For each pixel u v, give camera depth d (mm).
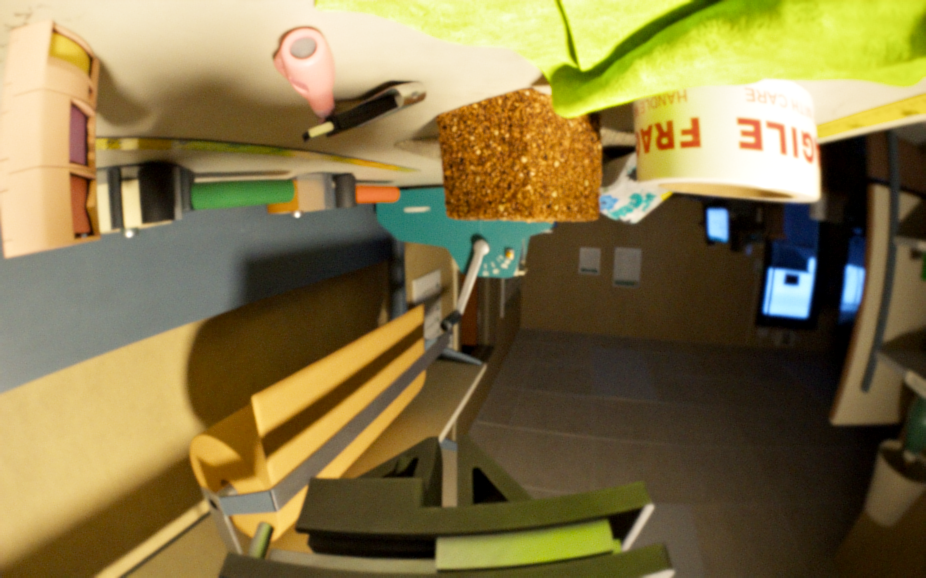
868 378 587
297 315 852
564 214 195
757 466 1518
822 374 2224
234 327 683
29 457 322
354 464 653
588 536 66
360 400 551
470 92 176
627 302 3940
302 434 432
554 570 60
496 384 3166
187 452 582
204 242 519
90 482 406
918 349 437
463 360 1082
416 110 213
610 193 347
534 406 2742
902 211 430
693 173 118
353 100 186
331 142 301
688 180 122
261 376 755
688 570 1070
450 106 205
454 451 1172
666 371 3018
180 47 93
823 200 1113
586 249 4030
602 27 75
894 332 521
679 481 1643
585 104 118
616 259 3890
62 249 322
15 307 273
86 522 387
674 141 123
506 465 2093
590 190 206
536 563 65
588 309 4183
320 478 94
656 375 2971
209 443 410
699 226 3326
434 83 163
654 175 140
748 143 95
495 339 3028
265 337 762
